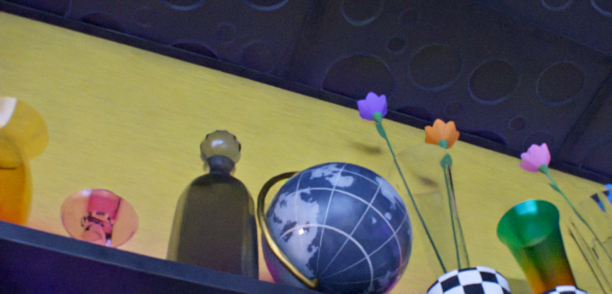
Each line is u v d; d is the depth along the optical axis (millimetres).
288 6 1152
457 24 1192
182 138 1017
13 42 1052
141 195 887
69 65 1059
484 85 1279
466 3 1161
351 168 722
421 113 1310
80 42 1123
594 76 1276
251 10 1153
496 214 1176
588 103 1315
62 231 786
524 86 1281
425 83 1268
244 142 1068
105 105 1011
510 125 1340
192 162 981
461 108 1305
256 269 859
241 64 1217
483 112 1313
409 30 1194
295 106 1213
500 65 1253
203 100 1120
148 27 1158
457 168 1253
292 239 682
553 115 1328
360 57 1227
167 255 821
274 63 1222
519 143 1366
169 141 1000
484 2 1168
